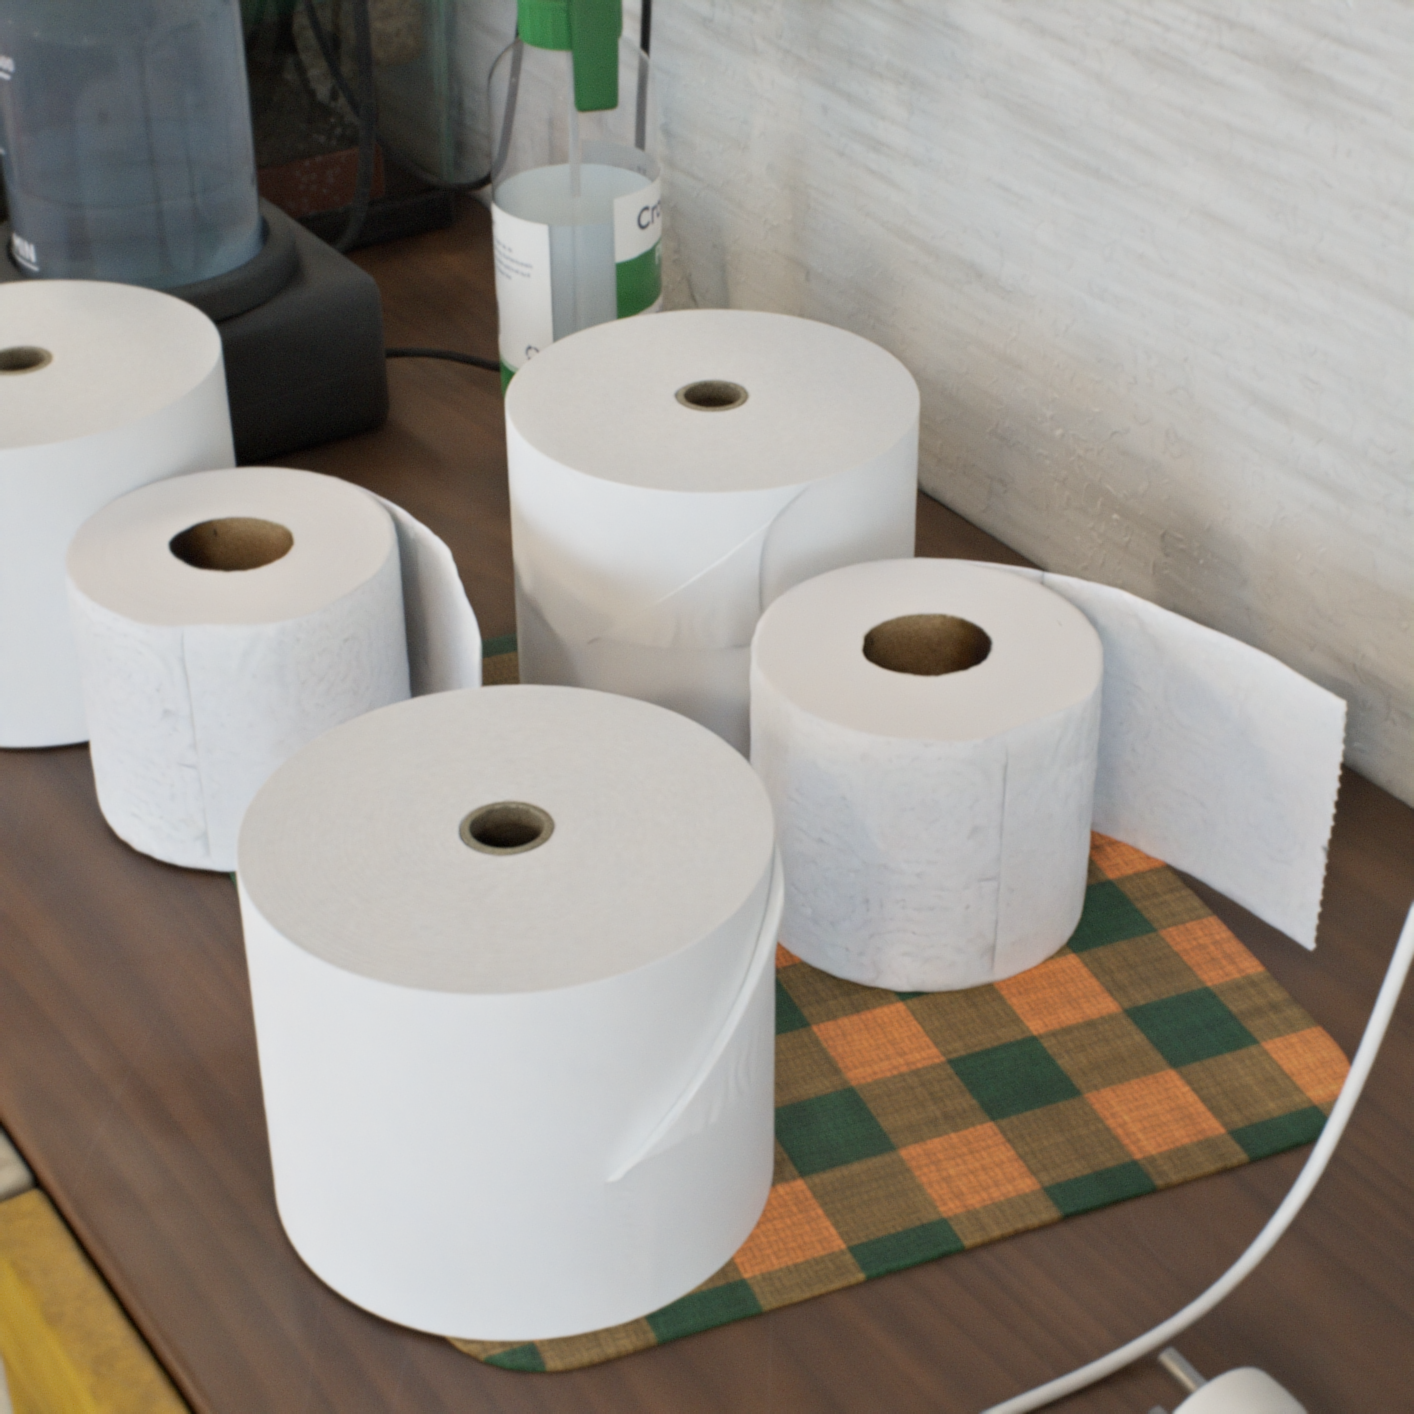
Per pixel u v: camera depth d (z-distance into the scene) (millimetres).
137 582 755
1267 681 724
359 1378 617
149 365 826
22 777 820
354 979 577
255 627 736
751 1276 642
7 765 826
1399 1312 634
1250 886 757
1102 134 839
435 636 800
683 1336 628
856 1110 691
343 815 626
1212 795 755
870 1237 653
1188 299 829
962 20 880
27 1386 672
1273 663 721
